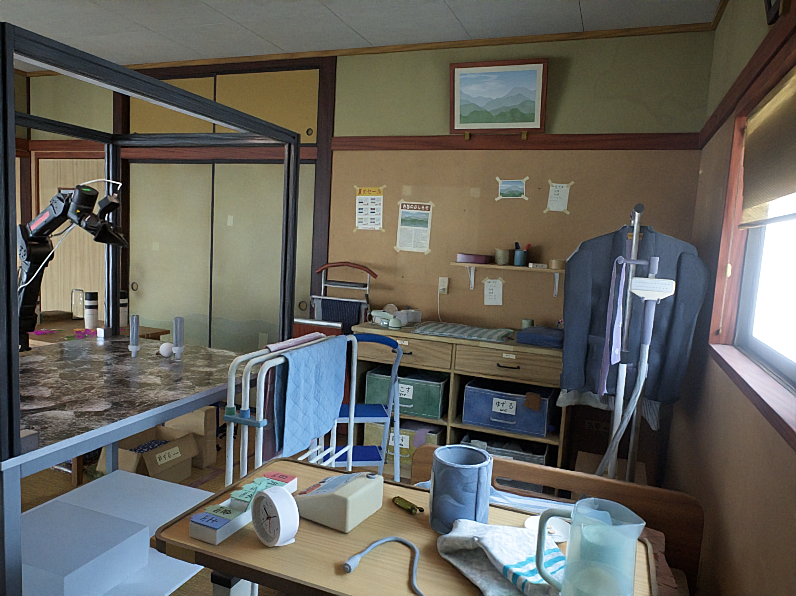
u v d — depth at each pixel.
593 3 2.629
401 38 3.235
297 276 3.766
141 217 4.255
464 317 3.361
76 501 2.129
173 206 4.137
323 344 1.773
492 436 3.097
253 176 3.825
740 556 1.369
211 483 2.852
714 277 2.113
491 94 3.122
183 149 3.990
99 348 2.098
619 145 2.957
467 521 0.986
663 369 2.142
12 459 1.104
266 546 0.946
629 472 1.995
